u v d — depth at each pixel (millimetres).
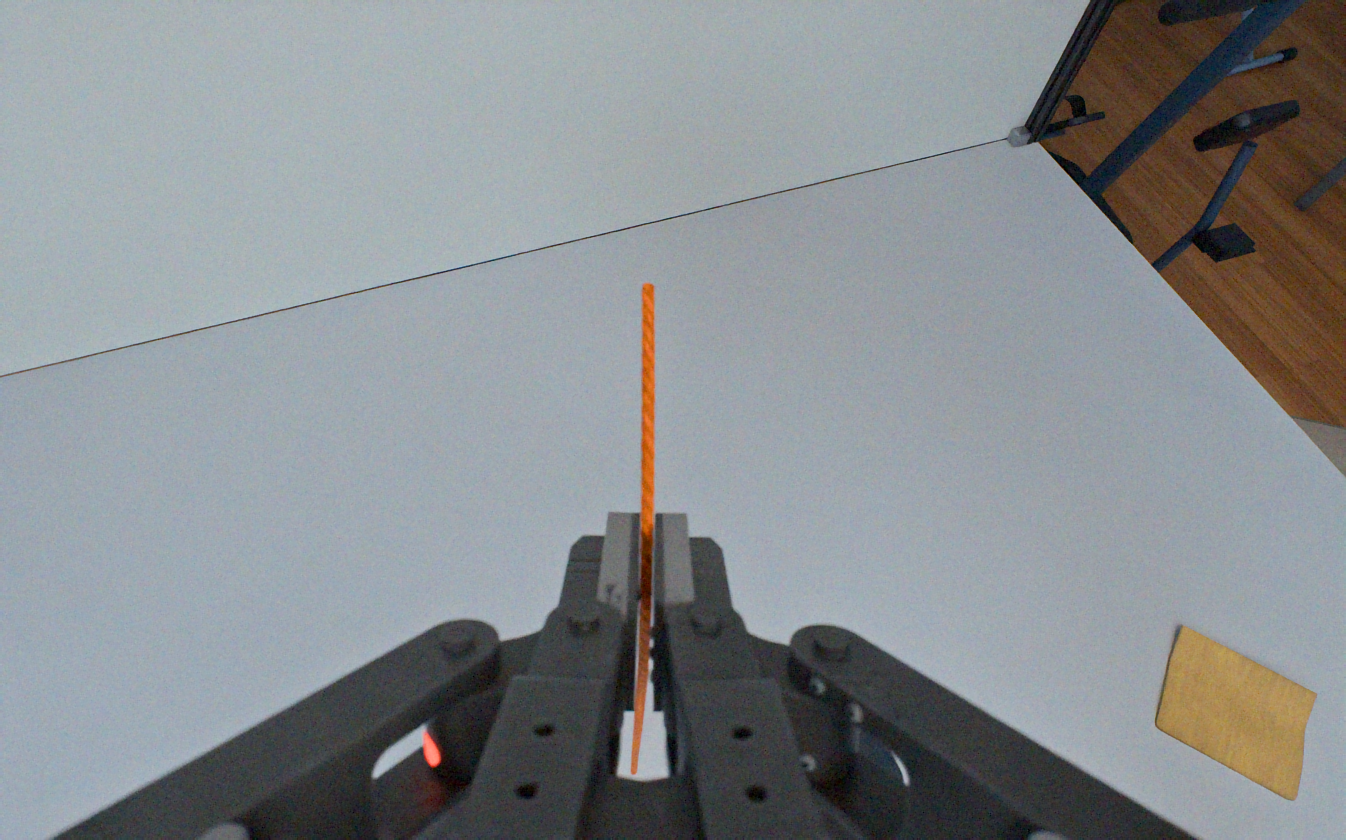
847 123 874
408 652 110
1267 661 653
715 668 108
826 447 744
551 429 741
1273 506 732
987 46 853
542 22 646
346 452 718
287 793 87
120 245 676
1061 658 646
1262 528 719
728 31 718
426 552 670
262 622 632
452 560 667
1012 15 829
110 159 612
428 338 791
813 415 763
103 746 579
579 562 146
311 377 760
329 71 616
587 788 82
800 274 860
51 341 732
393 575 658
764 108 812
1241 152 1271
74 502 680
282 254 745
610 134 767
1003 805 87
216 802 84
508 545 677
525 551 675
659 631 128
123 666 609
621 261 859
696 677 106
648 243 875
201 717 592
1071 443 759
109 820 81
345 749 92
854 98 846
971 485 729
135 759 575
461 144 716
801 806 79
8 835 546
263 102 618
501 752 85
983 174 962
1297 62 2363
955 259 883
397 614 641
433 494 699
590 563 145
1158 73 2301
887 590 671
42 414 725
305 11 573
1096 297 862
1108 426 771
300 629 631
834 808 110
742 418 757
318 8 575
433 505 694
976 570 684
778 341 809
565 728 89
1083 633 658
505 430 738
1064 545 701
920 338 820
